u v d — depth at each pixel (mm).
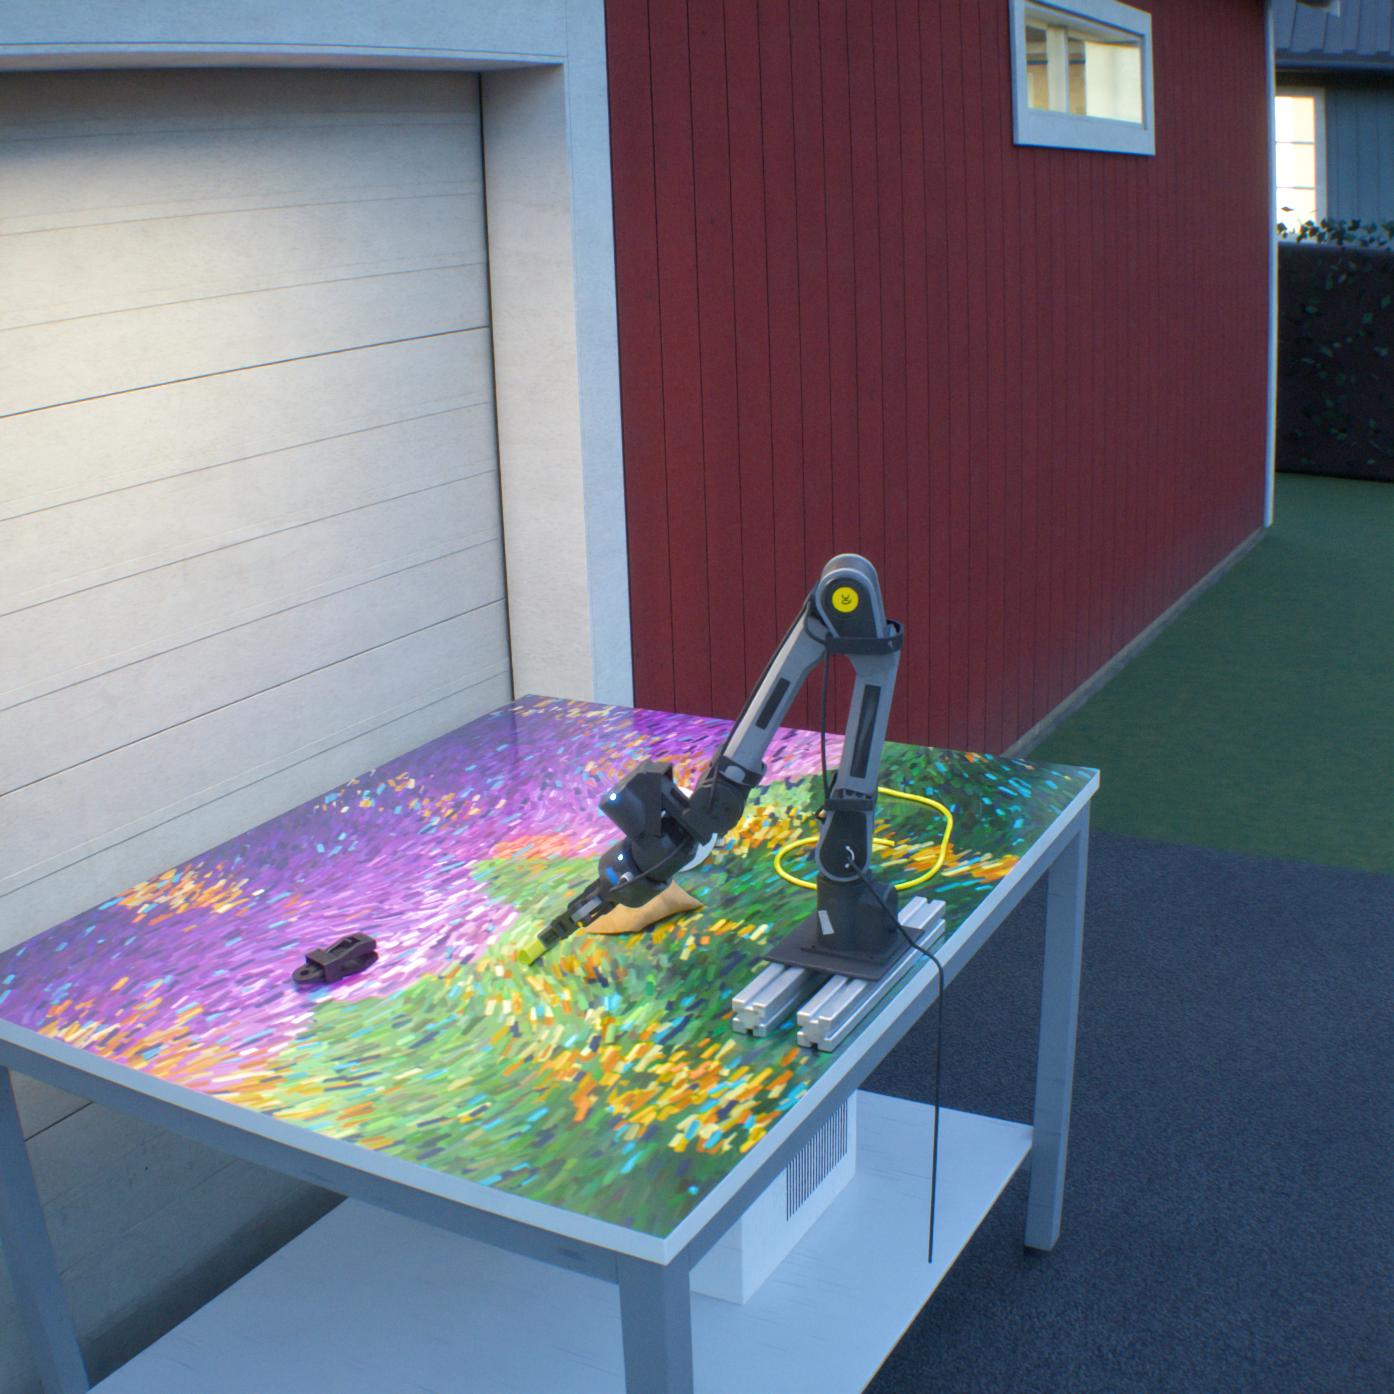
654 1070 1753
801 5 3495
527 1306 2372
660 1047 1801
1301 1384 2397
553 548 3046
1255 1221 2841
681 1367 1546
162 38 2006
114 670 2341
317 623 2704
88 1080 1843
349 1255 2500
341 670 2769
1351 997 3624
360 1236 2550
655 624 3291
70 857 2304
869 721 1817
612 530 3077
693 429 3323
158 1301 2531
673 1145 1610
